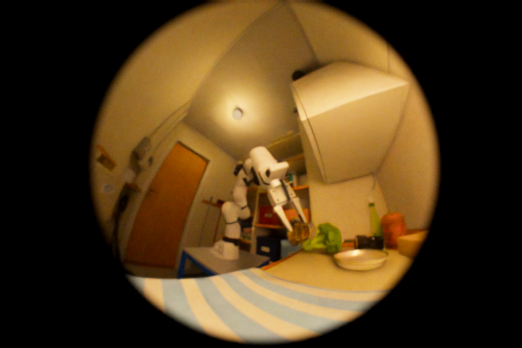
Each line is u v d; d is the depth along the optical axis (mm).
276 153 1634
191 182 1615
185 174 1554
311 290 95
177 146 1513
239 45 694
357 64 269
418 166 158
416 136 146
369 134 289
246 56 797
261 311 59
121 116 248
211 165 1961
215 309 51
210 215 1677
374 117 230
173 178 1365
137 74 192
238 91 1169
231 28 414
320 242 328
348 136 323
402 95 136
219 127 1730
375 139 299
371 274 94
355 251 210
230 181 2289
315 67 812
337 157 435
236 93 1194
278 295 89
